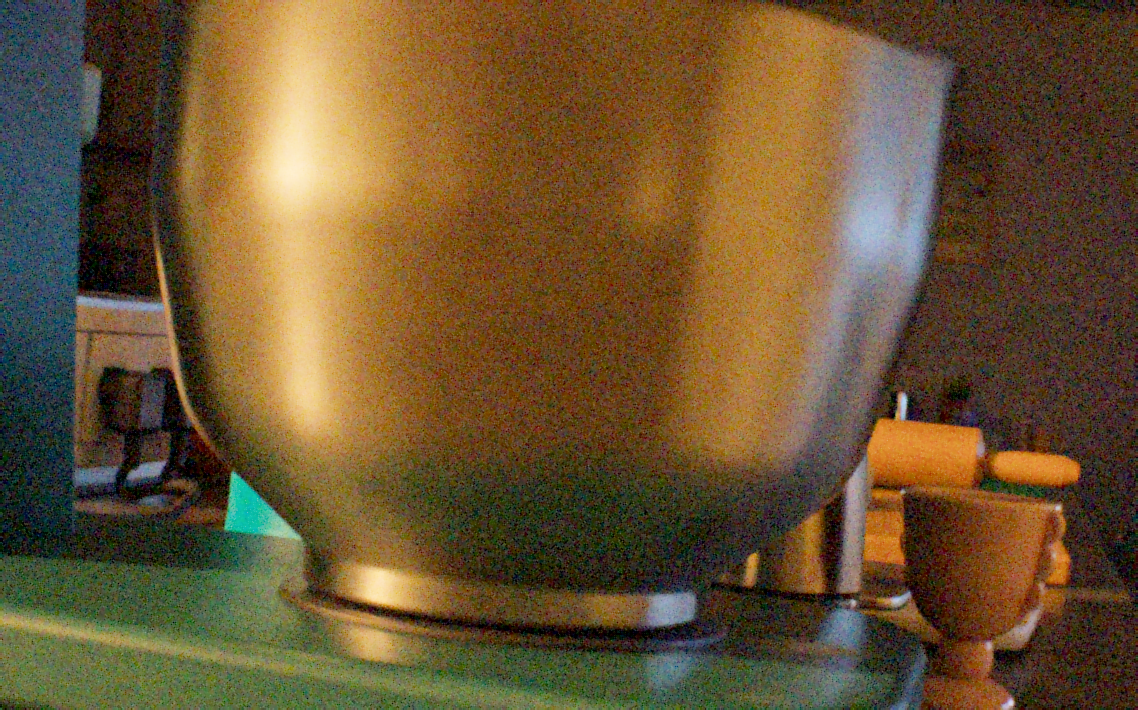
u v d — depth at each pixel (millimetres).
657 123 432
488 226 431
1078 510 1782
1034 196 6837
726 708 419
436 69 431
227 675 437
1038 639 836
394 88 434
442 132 431
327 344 448
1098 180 6790
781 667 481
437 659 444
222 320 469
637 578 485
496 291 434
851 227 460
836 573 658
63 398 596
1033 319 6825
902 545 652
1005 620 620
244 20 456
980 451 1511
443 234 432
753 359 452
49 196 586
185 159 474
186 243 477
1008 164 6860
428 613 483
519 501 452
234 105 458
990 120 6878
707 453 454
